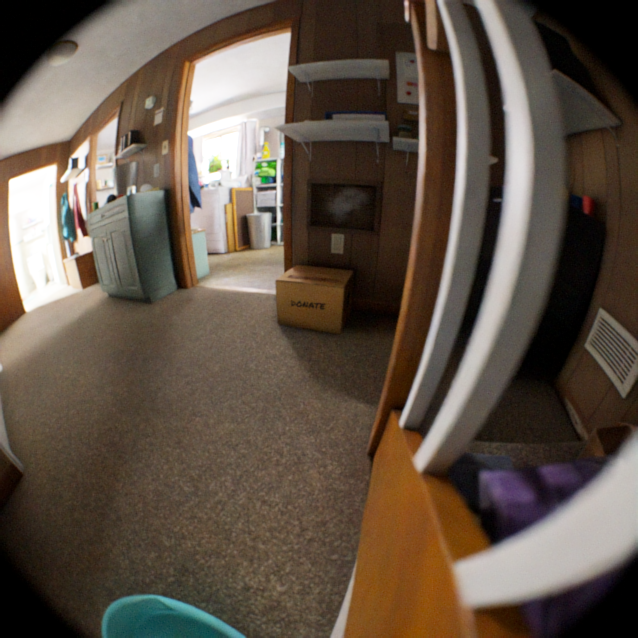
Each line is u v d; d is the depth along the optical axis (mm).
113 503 371
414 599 73
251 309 1448
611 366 409
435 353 269
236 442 648
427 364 280
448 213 296
